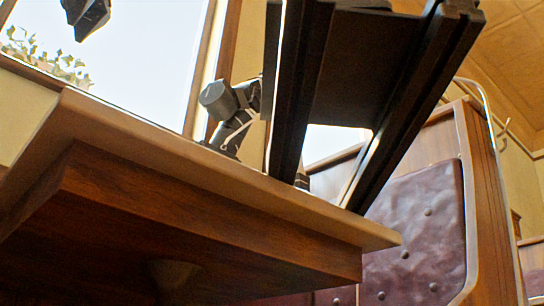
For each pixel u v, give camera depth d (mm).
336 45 431
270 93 509
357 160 622
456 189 1082
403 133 496
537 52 4433
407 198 1191
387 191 1254
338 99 510
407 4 4045
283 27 362
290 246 667
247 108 857
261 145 2259
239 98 857
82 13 673
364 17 395
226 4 2430
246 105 857
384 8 391
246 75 2362
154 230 568
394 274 1130
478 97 4953
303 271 701
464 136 1115
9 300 1269
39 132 493
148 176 546
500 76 4877
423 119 463
